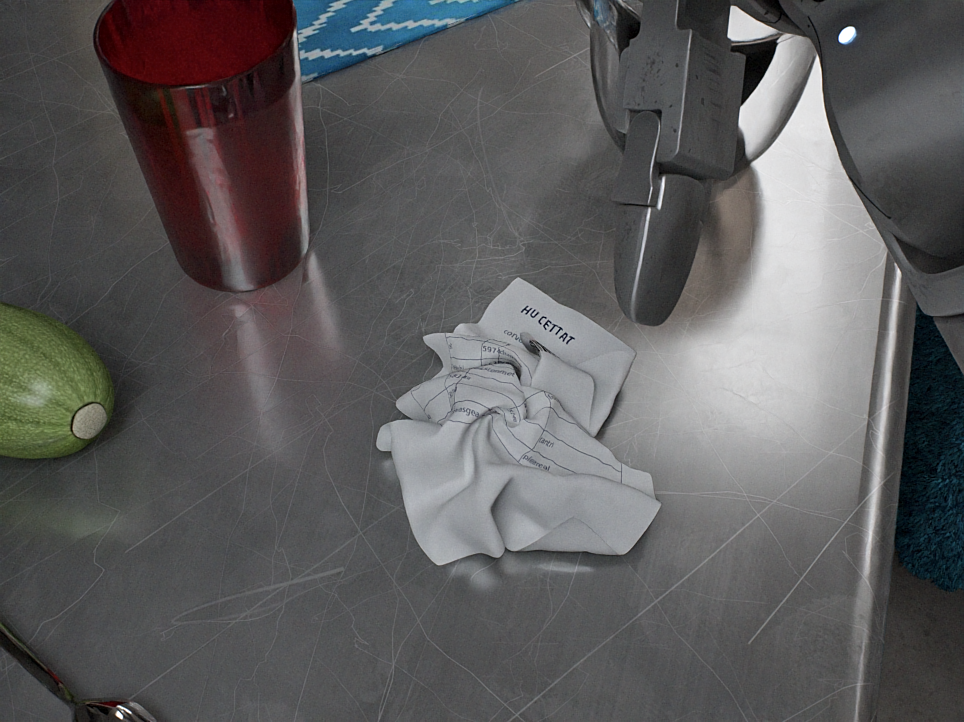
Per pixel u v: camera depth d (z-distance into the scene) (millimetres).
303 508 415
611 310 474
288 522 412
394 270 487
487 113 550
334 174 523
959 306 255
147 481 422
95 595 393
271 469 425
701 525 412
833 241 500
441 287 481
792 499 419
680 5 314
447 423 397
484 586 397
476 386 404
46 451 400
